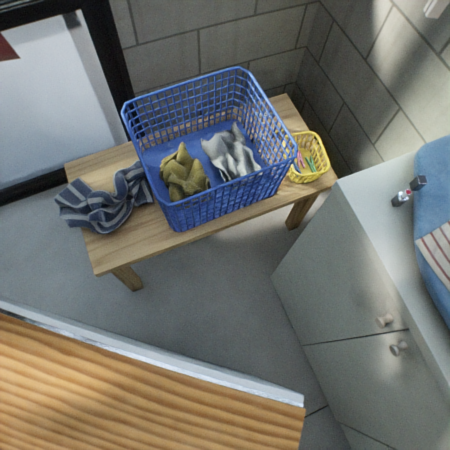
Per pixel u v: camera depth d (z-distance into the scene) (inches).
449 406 20.44
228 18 42.84
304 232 33.58
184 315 52.91
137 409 20.79
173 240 39.02
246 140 44.02
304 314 42.77
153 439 20.22
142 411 20.76
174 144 43.36
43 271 54.30
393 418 28.60
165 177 40.30
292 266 40.71
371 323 26.82
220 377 22.47
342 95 49.14
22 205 58.21
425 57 33.59
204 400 21.17
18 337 21.96
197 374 22.44
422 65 34.31
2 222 56.94
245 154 41.66
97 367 21.57
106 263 37.73
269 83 58.01
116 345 22.89
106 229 38.70
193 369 22.58
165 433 20.37
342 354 35.09
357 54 42.89
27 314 23.31
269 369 50.57
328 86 51.55
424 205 21.73
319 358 43.16
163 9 38.22
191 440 20.30
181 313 53.00
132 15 37.37
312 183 42.38
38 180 56.73
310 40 51.30
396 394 26.67
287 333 52.56
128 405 20.85
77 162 42.09
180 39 42.95
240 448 20.25
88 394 20.95
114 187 38.71
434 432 23.04
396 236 22.87
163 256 56.11
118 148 43.02
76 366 21.52
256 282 55.23
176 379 21.55
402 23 34.59
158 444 20.13
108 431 20.25
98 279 54.28
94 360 21.71
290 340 52.20
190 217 36.05
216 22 42.71
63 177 58.87
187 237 39.22
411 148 40.19
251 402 21.24
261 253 57.00
